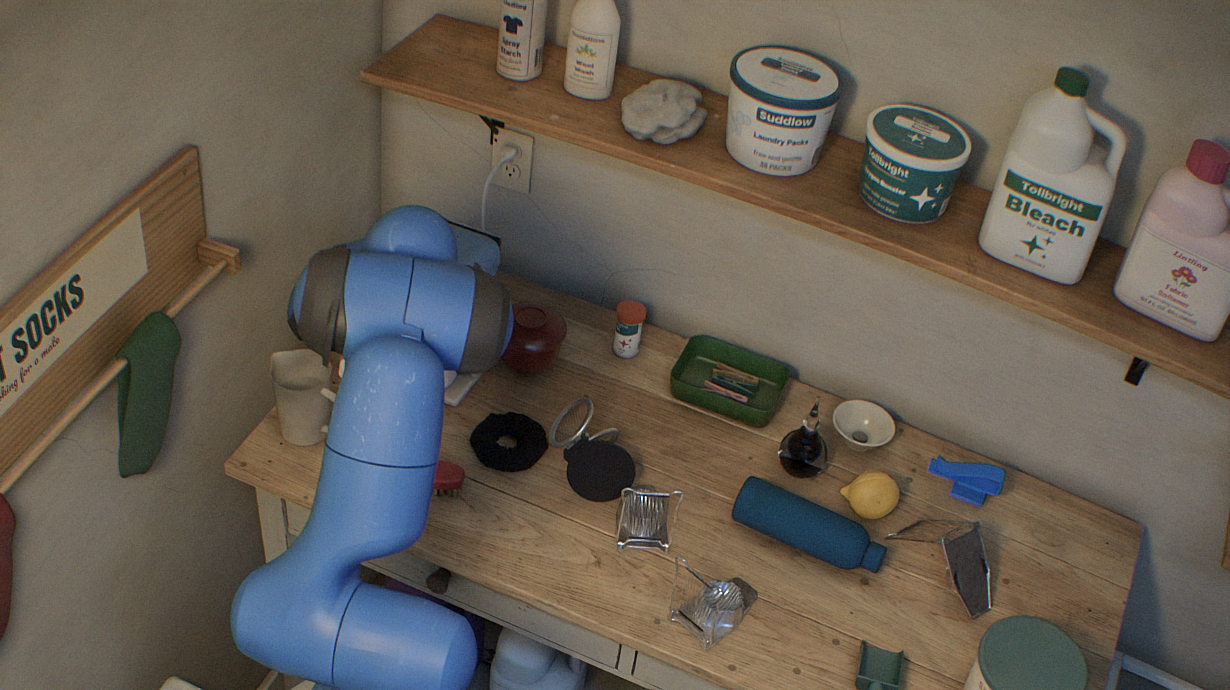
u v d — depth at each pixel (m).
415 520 1.315
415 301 1.303
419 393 1.264
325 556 1.306
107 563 1.977
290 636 1.336
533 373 2.170
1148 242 1.624
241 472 1.995
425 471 1.300
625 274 2.241
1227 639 2.224
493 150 2.154
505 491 2.017
